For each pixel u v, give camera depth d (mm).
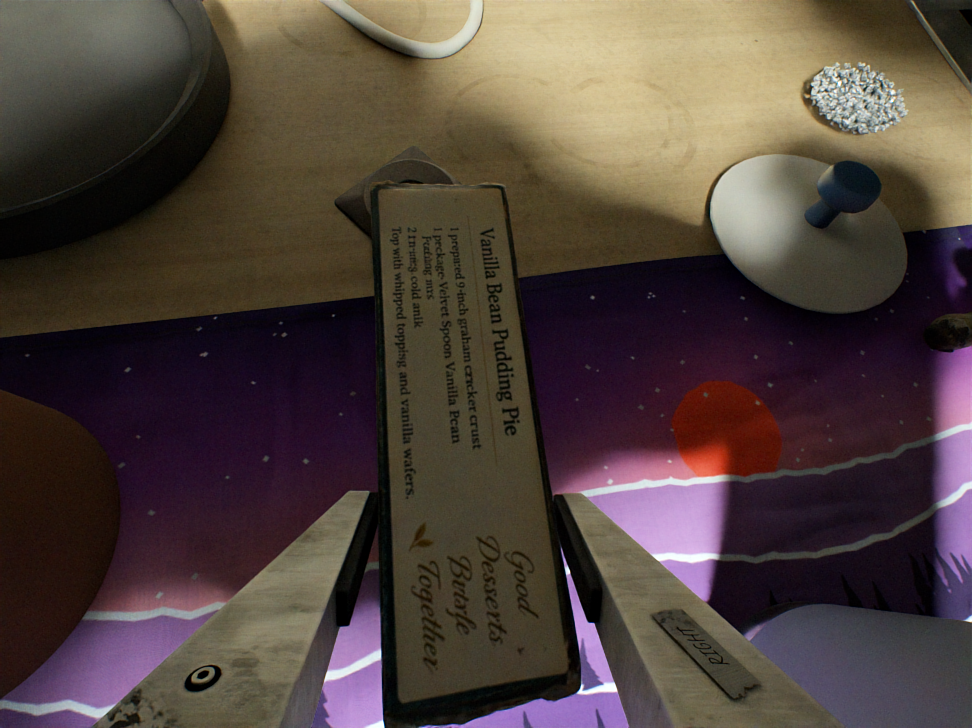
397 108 246
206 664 60
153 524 166
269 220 215
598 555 88
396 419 96
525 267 218
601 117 256
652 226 233
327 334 197
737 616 172
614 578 82
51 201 184
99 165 199
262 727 53
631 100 263
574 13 285
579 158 245
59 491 140
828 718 58
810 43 293
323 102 243
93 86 213
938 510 193
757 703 59
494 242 114
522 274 217
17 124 202
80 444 159
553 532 93
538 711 156
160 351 188
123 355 187
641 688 65
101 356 186
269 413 183
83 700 147
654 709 61
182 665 60
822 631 132
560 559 91
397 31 266
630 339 208
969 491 197
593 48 275
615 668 74
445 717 81
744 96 272
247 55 250
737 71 279
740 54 284
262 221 215
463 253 111
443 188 119
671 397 200
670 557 177
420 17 272
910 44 301
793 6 305
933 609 179
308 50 255
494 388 101
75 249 202
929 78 291
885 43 299
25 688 147
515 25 276
